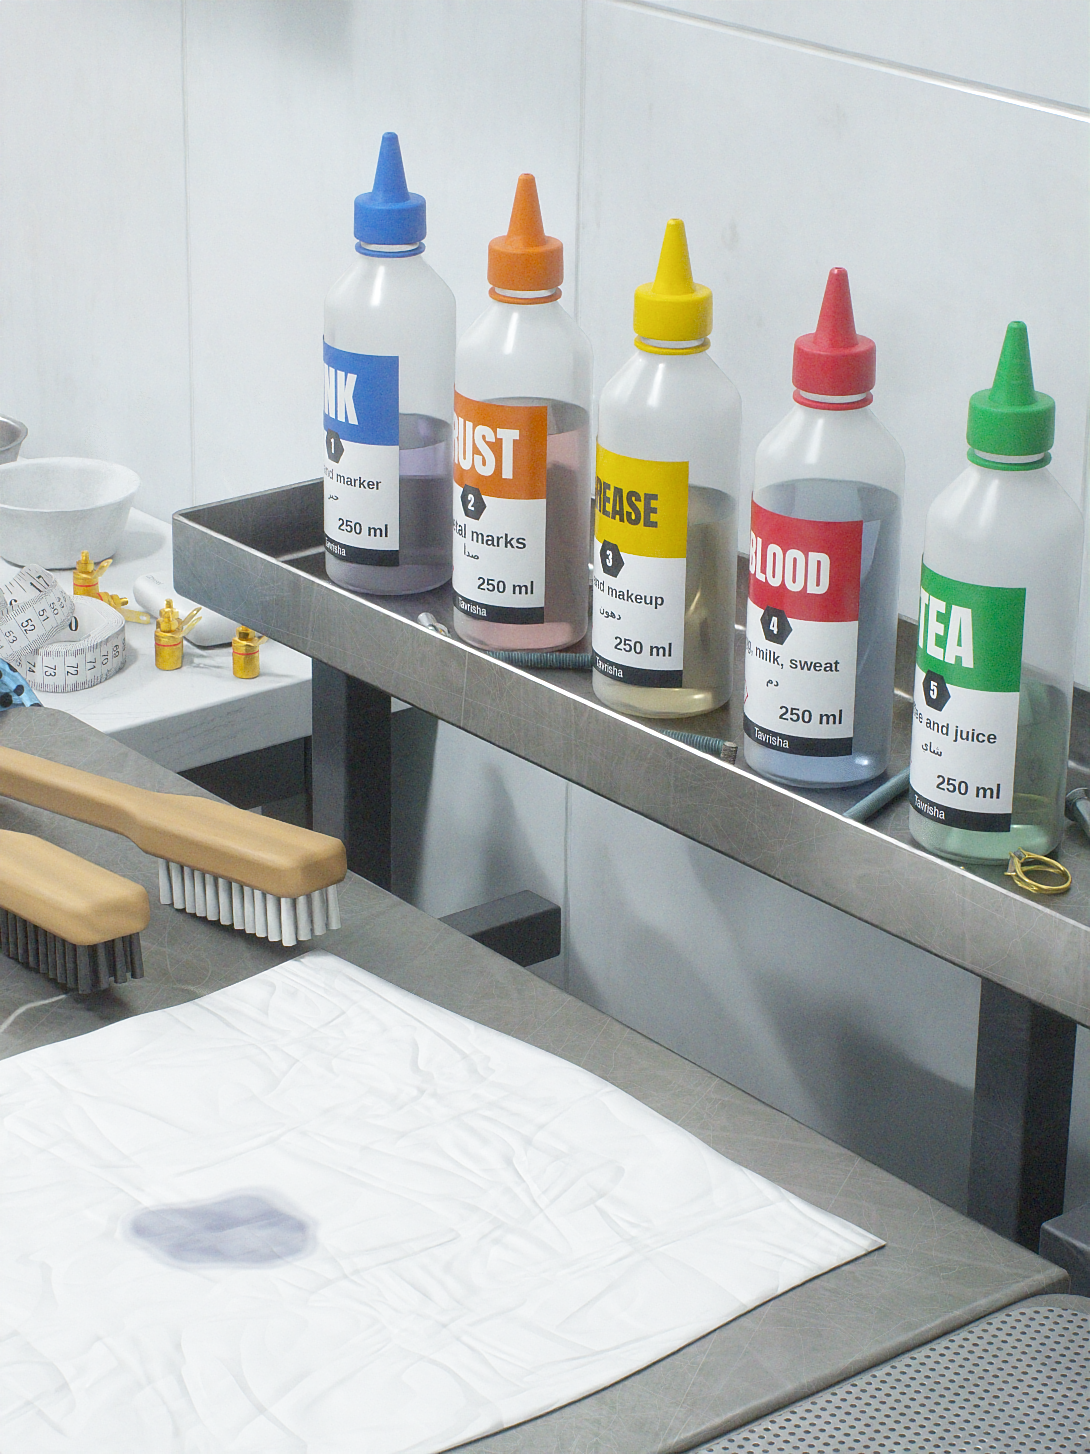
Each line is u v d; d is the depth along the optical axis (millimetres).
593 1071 1280
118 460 1968
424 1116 1247
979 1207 1327
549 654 1508
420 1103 1256
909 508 1508
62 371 1992
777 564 1367
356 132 1741
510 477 1491
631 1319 1128
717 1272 1154
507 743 1432
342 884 1421
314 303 1798
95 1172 1207
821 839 1302
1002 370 1287
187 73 1837
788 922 1626
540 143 1638
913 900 1272
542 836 1752
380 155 1537
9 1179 1203
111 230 1923
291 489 1620
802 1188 1206
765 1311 1135
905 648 1480
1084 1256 1223
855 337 1353
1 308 2026
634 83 1580
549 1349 1111
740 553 1546
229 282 1850
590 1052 1294
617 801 1387
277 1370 1098
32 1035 1300
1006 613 1294
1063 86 1392
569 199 1631
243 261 1836
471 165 1679
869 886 1288
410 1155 1222
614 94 1592
